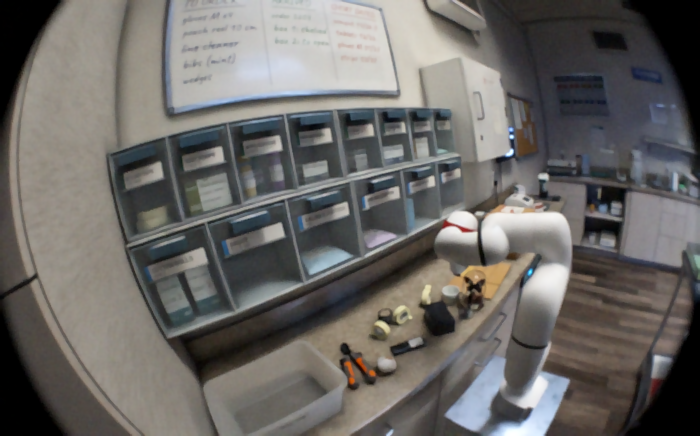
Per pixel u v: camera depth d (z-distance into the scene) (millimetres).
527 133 2118
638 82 1145
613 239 1865
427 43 1133
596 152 2126
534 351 333
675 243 882
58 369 77
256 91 701
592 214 2061
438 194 968
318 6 759
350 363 626
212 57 600
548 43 2114
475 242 462
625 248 1630
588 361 977
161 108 553
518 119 1930
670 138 912
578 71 1936
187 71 566
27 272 70
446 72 998
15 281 54
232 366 657
